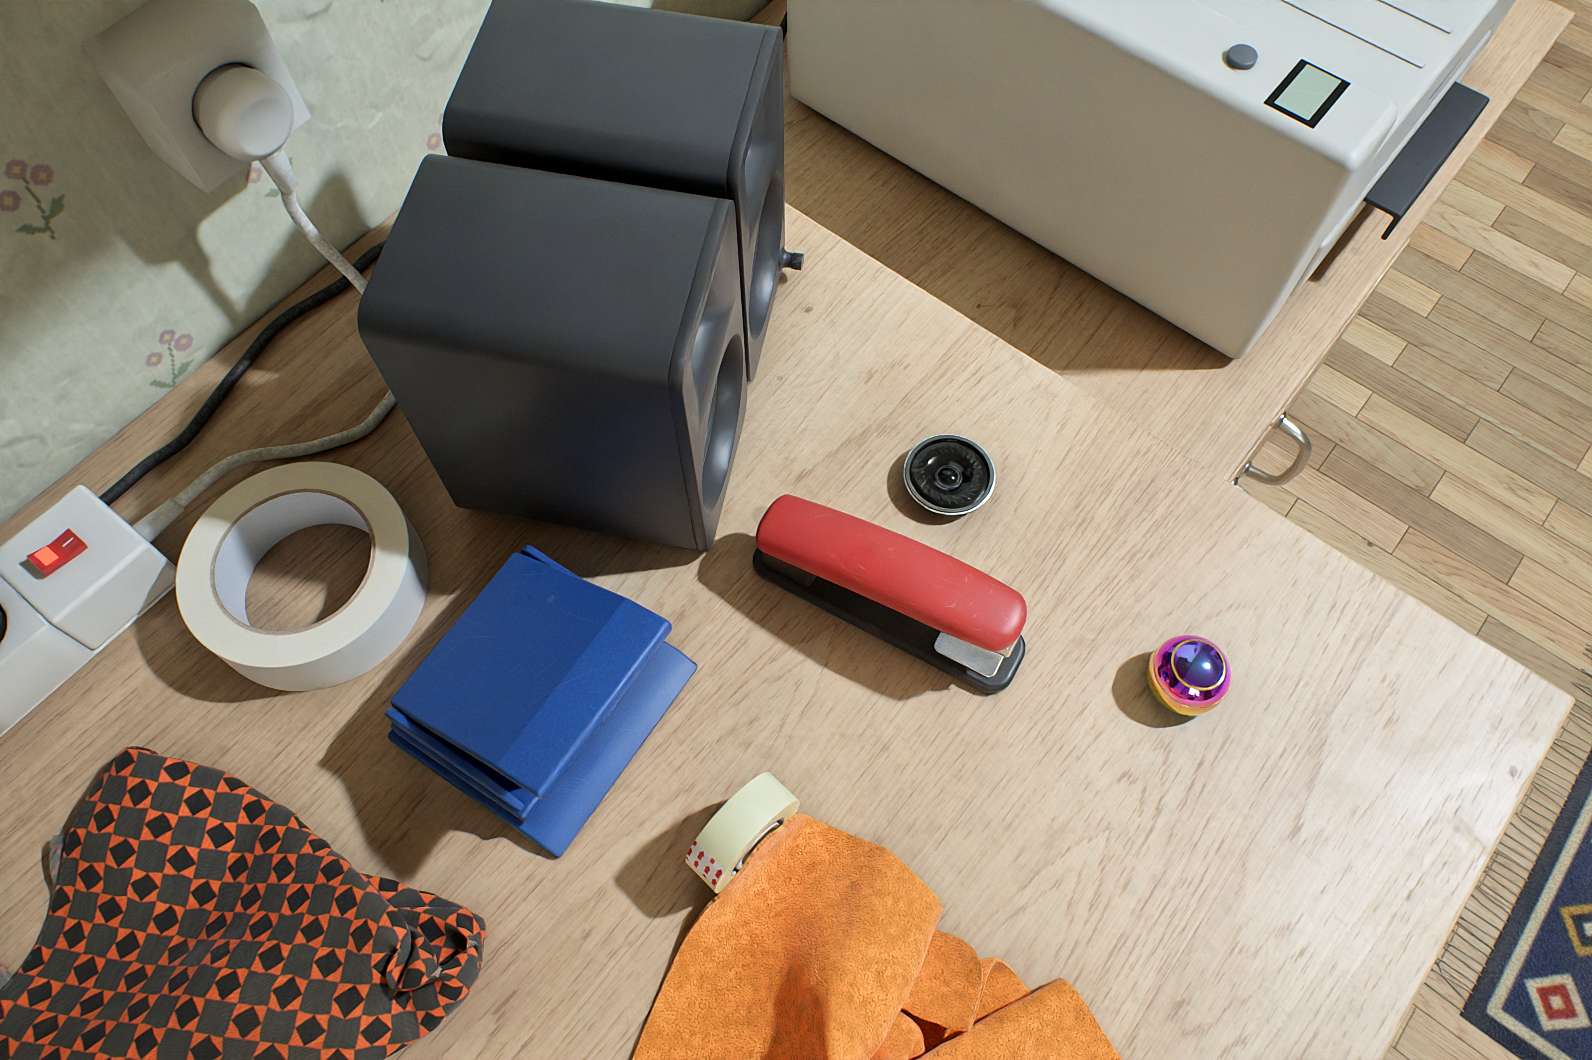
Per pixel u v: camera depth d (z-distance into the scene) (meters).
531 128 0.529
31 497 0.649
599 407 0.504
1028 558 0.631
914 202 0.844
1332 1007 0.532
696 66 0.545
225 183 0.631
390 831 0.565
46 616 0.571
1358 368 1.572
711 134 0.526
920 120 0.802
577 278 0.490
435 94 0.713
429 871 0.557
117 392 0.654
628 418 0.507
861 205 0.843
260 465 0.655
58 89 0.533
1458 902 0.553
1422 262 1.651
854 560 0.571
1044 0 0.667
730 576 0.625
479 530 0.637
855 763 0.581
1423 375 1.567
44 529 0.591
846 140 0.871
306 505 0.619
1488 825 0.569
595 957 0.540
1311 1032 0.527
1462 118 0.790
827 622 0.614
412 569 0.597
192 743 0.584
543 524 0.639
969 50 0.727
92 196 0.575
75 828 0.552
